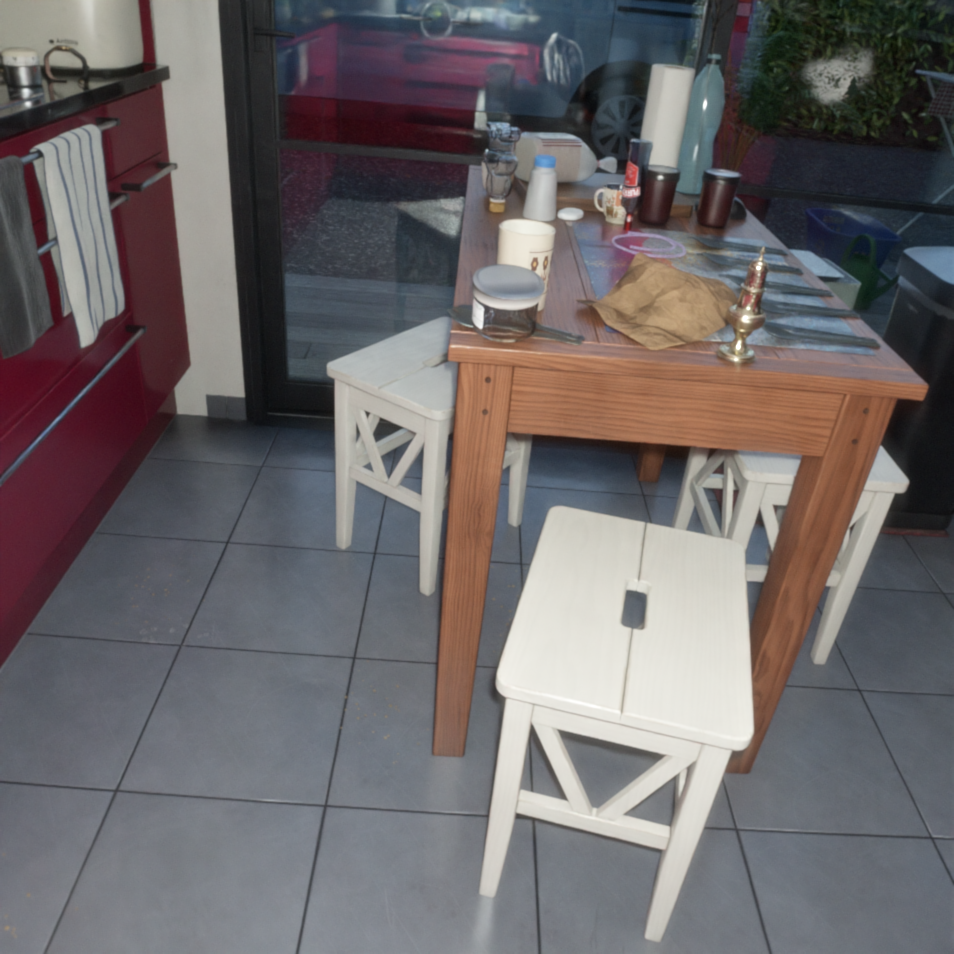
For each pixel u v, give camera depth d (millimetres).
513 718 1003
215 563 1800
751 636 1319
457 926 1163
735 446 1090
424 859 1247
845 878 1274
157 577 1744
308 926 1144
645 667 999
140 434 2076
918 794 1423
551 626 1048
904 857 1313
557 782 1388
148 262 1897
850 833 1347
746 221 1652
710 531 1675
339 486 1796
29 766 1322
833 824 1358
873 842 1334
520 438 1881
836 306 1242
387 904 1182
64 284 1439
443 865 1242
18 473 1394
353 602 1731
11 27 1593
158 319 1990
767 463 1456
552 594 1101
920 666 1704
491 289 969
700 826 1024
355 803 1321
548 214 1509
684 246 1442
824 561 1182
